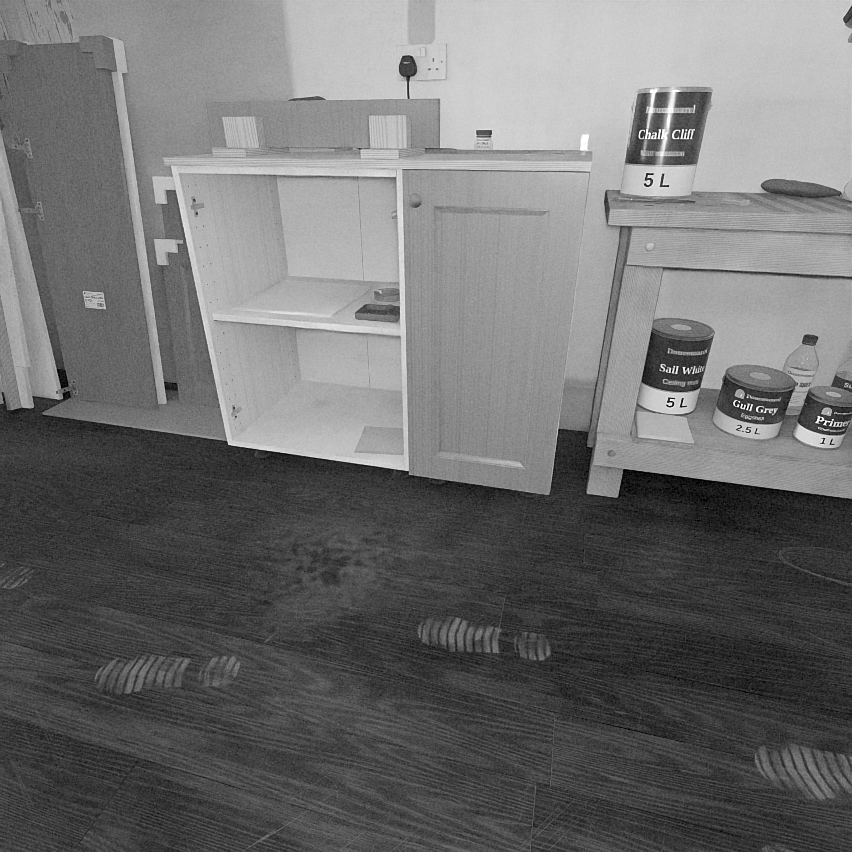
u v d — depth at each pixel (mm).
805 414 1418
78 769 935
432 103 1239
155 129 1854
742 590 1289
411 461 1552
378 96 1631
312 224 1827
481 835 846
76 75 1745
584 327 1791
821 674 1091
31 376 2199
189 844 837
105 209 1876
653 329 1537
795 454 1392
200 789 906
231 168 1313
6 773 930
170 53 1727
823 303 1582
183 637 1177
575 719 1010
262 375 1847
